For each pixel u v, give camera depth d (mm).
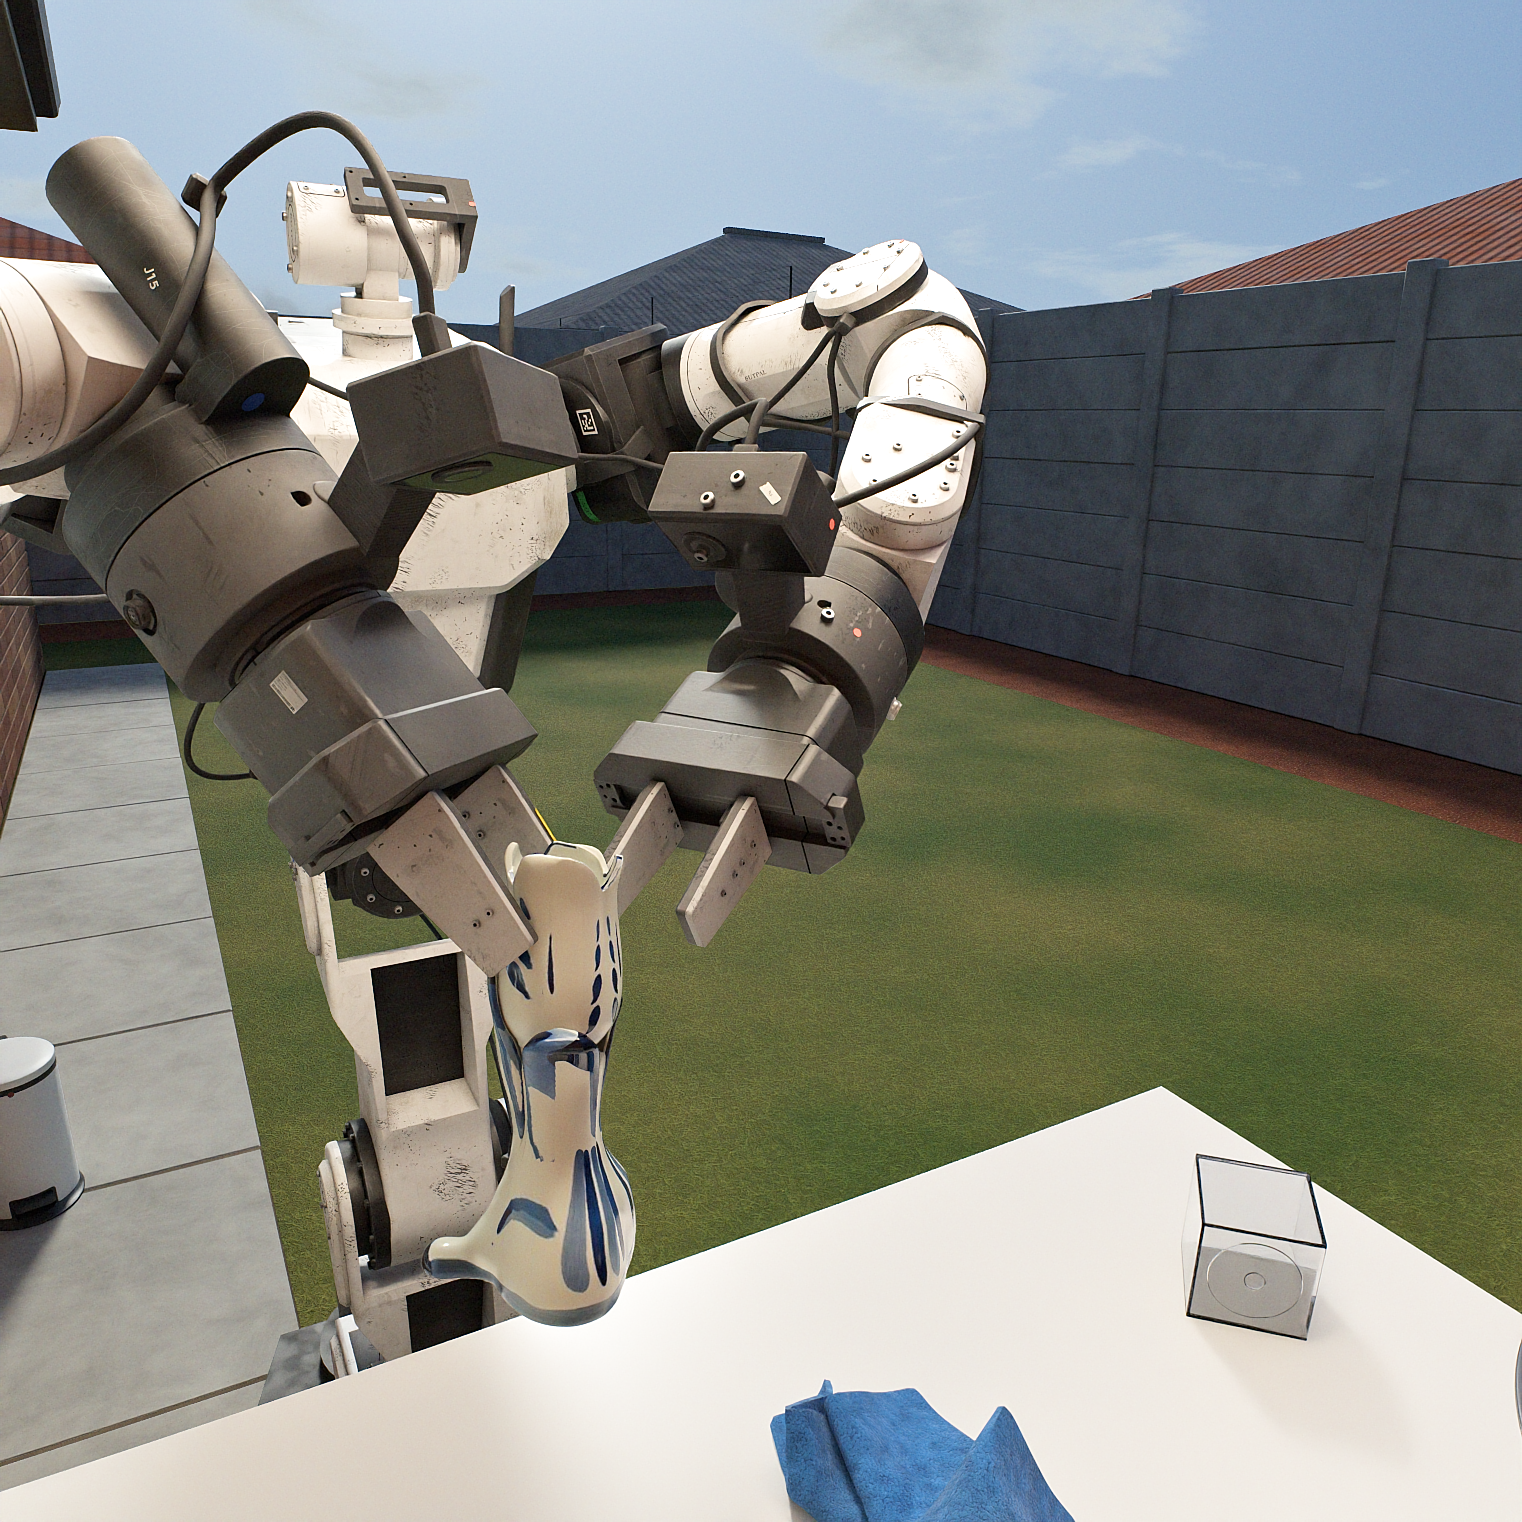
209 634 352
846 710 487
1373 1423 661
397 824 369
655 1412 665
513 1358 702
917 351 687
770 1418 663
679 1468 628
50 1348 1662
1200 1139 937
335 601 377
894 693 532
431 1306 1127
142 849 3648
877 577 532
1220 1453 641
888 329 735
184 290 345
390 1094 1060
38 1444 1500
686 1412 666
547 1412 663
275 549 355
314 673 349
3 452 352
